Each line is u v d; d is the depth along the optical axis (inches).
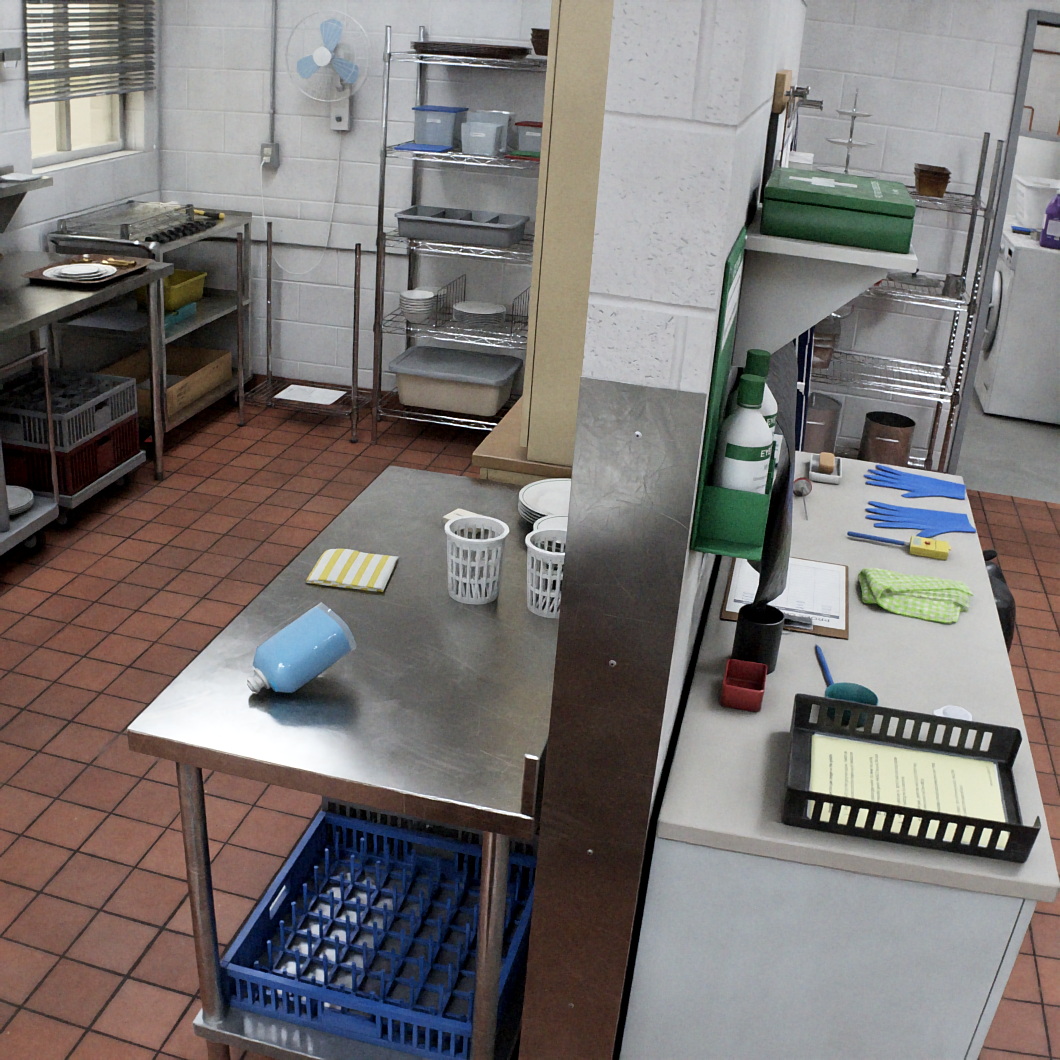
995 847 60.23
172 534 172.75
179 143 218.69
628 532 55.78
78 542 167.97
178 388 203.95
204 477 193.43
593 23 93.95
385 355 225.93
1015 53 180.18
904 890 61.37
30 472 167.96
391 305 221.80
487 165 188.44
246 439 210.77
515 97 201.82
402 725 71.97
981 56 181.66
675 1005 68.01
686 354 51.98
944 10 180.28
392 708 73.61
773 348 70.61
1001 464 228.08
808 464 114.67
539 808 65.94
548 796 62.59
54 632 144.23
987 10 178.66
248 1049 80.36
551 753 61.49
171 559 165.28
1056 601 172.57
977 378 272.32
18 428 165.54
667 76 47.60
